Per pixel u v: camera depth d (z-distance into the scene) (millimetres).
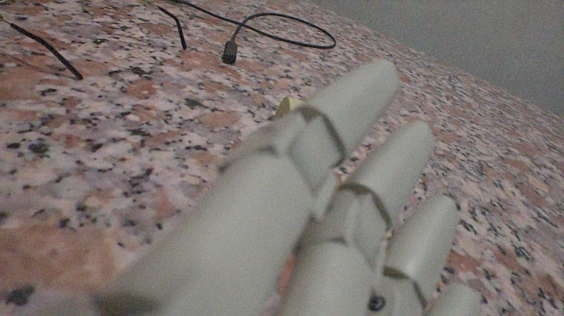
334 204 63
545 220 278
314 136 55
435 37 842
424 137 81
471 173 302
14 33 239
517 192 303
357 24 677
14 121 173
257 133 57
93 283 123
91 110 200
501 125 453
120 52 268
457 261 200
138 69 256
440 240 76
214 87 272
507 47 795
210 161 199
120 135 191
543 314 188
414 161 75
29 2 286
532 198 304
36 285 116
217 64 309
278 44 412
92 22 295
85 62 240
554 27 741
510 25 771
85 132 184
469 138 372
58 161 162
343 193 65
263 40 405
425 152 80
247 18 444
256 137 54
